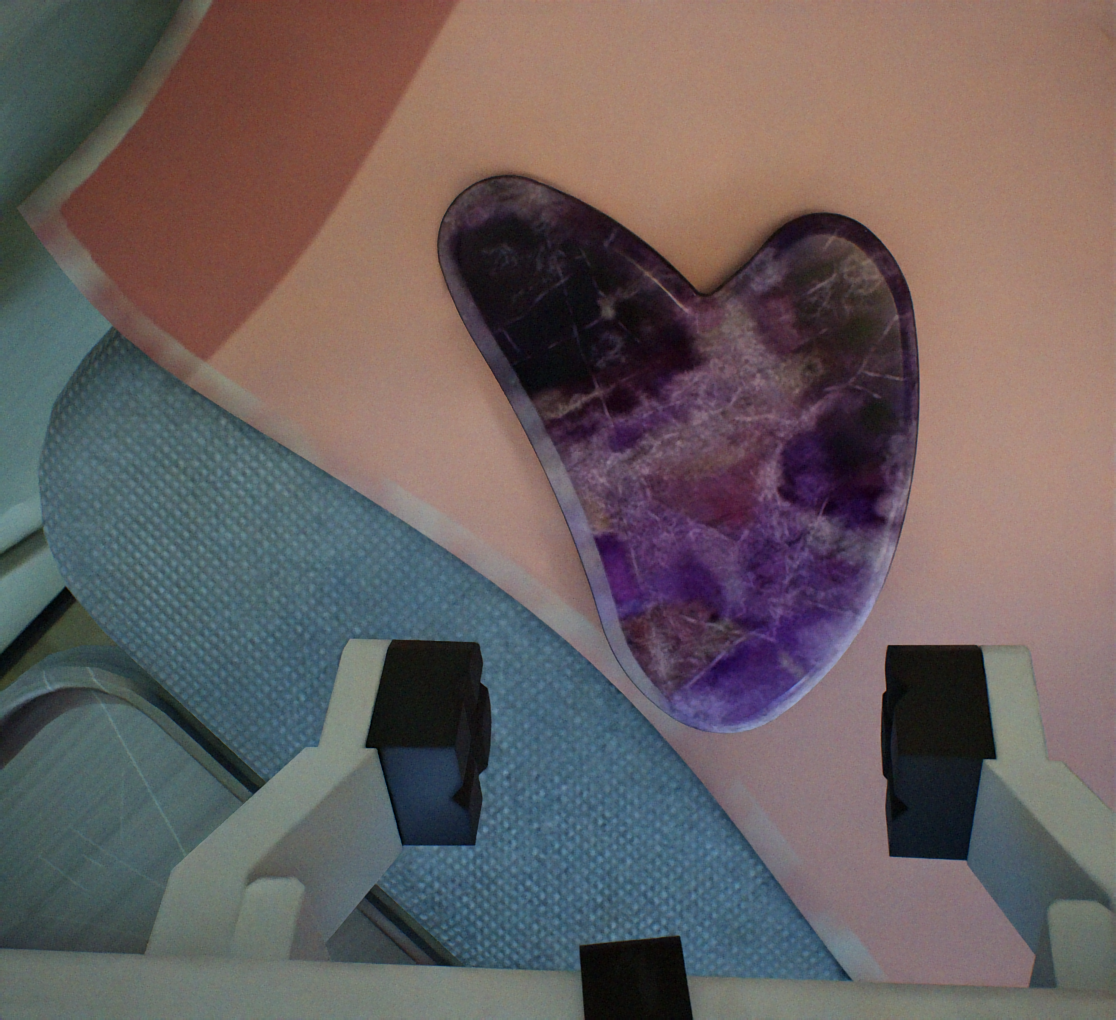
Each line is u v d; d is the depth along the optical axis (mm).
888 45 200
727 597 213
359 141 208
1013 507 214
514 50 203
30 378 405
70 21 225
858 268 200
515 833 235
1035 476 213
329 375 216
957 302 208
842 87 202
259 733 234
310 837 158
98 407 224
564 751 230
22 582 795
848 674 222
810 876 230
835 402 204
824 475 207
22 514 596
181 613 231
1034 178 203
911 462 207
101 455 226
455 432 218
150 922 272
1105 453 211
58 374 431
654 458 209
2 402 401
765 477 208
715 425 207
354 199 210
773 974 236
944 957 231
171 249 214
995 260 206
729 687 217
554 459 212
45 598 983
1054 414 210
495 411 217
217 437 223
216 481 225
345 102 207
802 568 211
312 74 208
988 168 203
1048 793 150
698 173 206
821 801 227
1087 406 209
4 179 259
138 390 223
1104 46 198
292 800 158
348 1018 130
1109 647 218
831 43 200
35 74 231
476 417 217
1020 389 210
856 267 200
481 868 237
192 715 252
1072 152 201
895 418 204
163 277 215
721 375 205
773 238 202
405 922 255
